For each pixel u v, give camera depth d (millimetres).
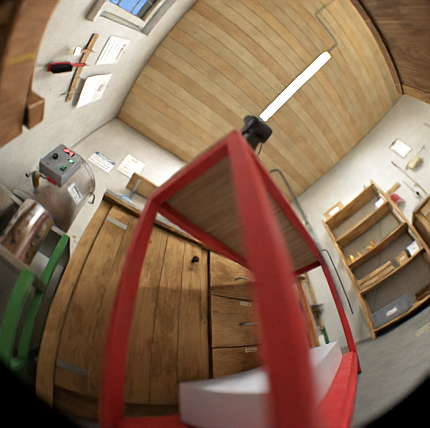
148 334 376
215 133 2218
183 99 1930
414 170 1341
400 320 728
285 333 93
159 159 2065
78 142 1289
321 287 1749
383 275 1043
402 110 1696
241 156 314
